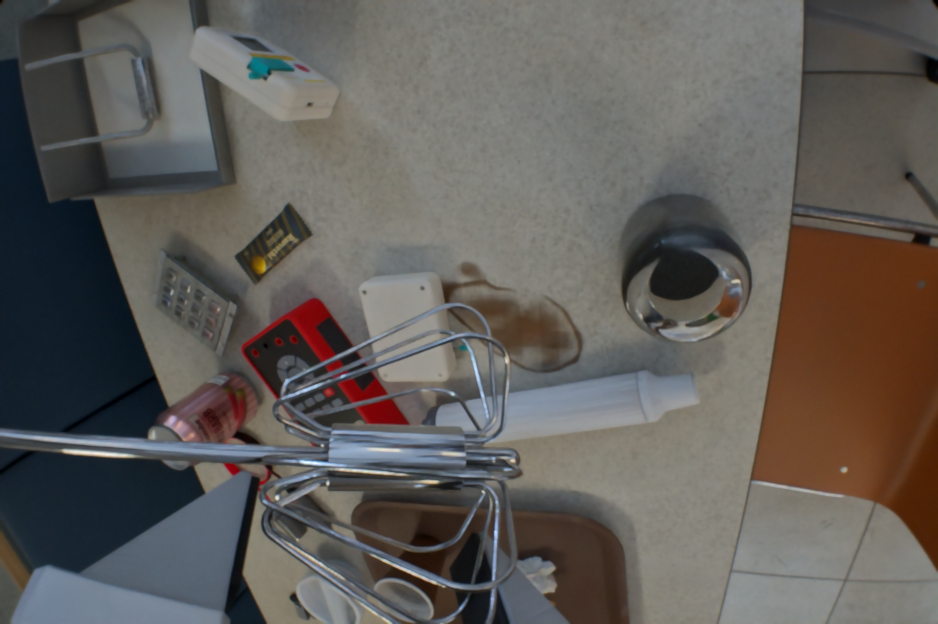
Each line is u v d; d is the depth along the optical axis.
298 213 0.445
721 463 0.416
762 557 1.307
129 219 0.518
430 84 0.362
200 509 0.080
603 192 0.356
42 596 0.050
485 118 0.360
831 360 0.627
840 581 1.259
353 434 0.099
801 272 0.593
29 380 0.737
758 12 0.279
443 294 0.426
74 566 0.804
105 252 0.853
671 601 0.501
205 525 0.077
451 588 0.072
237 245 0.483
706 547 0.458
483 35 0.336
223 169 0.435
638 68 0.315
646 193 0.347
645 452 0.435
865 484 0.675
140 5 0.399
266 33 0.383
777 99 0.296
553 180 0.364
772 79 0.292
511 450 0.109
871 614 1.270
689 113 0.317
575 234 0.375
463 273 0.418
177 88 0.423
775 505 1.228
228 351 0.551
